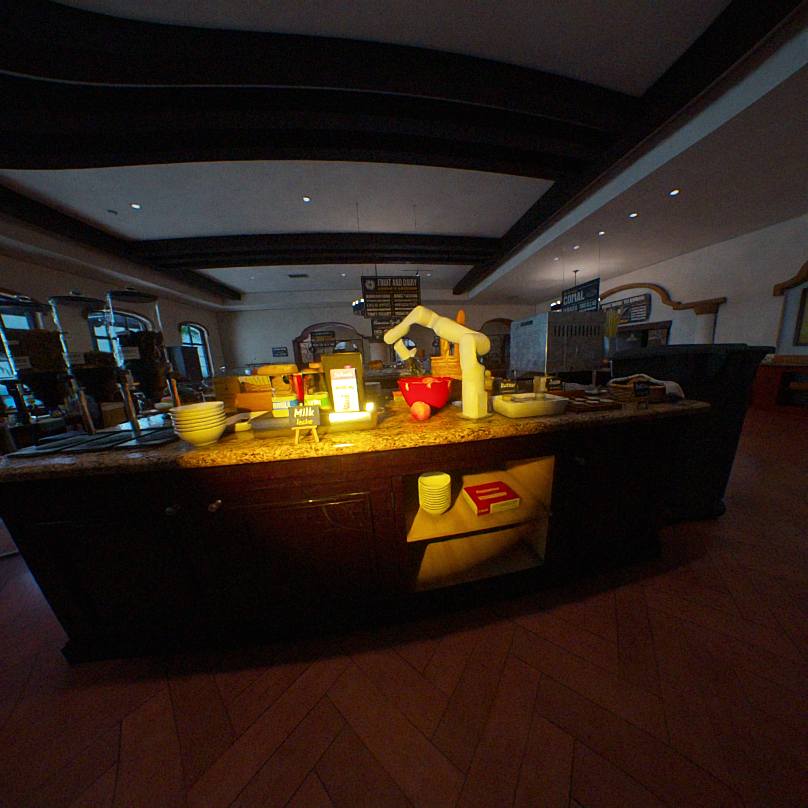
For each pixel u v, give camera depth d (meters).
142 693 0.694
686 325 5.193
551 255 5.265
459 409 1.087
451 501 1.129
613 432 0.940
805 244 3.182
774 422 3.037
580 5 1.432
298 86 1.955
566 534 1.040
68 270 4.030
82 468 0.606
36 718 0.628
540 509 1.025
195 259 4.781
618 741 0.564
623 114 2.080
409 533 0.929
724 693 0.620
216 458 0.667
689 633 0.800
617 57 1.736
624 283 6.531
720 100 1.873
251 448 0.694
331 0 1.392
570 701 0.667
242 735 0.614
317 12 1.448
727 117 1.853
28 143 1.976
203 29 1.459
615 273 6.478
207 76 1.616
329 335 9.219
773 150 2.123
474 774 0.537
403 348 1.442
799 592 0.866
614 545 1.116
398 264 6.580
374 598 0.937
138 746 0.578
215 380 1.324
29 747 0.579
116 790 0.510
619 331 6.935
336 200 3.711
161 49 1.444
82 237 3.392
